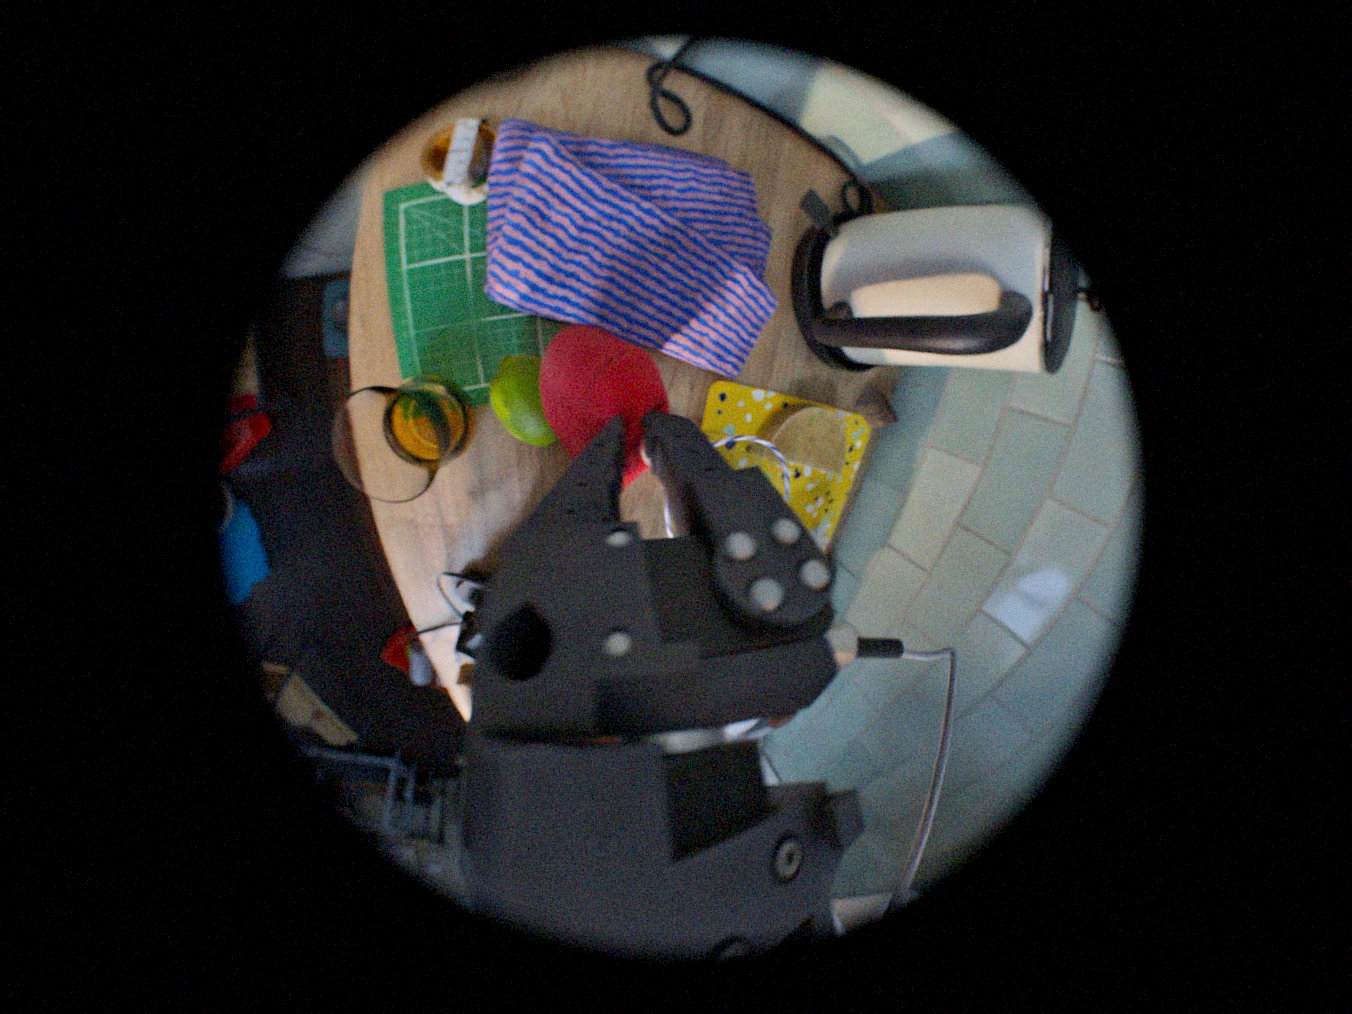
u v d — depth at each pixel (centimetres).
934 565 30.4
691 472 7.9
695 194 16.0
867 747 34.3
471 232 13.8
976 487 25.8
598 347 11.2
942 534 29.7
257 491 59.2
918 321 12.3
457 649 20.0
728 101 13.6
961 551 27.2
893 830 25.3
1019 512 21.1
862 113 11.7
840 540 45.1
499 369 16.5
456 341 17.0
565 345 12.0
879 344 15.3
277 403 48.8
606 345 11.3
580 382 10.8
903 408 34.5
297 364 54.2
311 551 79.9
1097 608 12.6
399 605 108.3
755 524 5.5
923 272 14.0
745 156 16.8
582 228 14.4
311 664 95.7
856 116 12.2
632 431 10.1
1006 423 22.2
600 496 7.2
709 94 12.9
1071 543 15.9
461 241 13.9
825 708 43.7
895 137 12.7
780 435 27.8
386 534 20.6
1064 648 14.8
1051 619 16.7
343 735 99.2
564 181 12.0
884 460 37.8
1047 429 18.1
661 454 9.7
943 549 29.5
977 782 18.4
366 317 13.4
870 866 25.5
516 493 24.2
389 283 13.0
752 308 21.6
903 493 35.1
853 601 41.8
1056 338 9.0
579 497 7.2
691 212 16.7
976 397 25.1
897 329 13.6
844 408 33.6
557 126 11.8
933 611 29.7
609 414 10.9
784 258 22.6
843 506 42.3
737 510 5.7
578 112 11.6
